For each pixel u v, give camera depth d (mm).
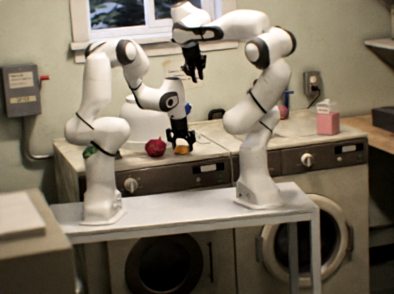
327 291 4121
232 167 3836
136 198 3545
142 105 3694
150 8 4400
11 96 4077
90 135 3242
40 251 1674
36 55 4164
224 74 4491
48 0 4129
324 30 4620
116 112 4348
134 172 3684
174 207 3394
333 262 4050
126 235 3202
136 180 3694
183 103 3724
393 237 5030
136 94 3676
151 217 3285
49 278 1690
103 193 3276
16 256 1659
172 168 3735
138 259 3735
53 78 4213
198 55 3588
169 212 3334
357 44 4700
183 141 4052
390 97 4833
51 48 4180
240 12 3220
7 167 4231
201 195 3534
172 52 4365
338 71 4697
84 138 3252
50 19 4150
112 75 4303
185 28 3337
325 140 3949
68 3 4162
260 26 3158
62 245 1700
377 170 4903
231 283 3948
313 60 4636
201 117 4499
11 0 4075
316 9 4580
